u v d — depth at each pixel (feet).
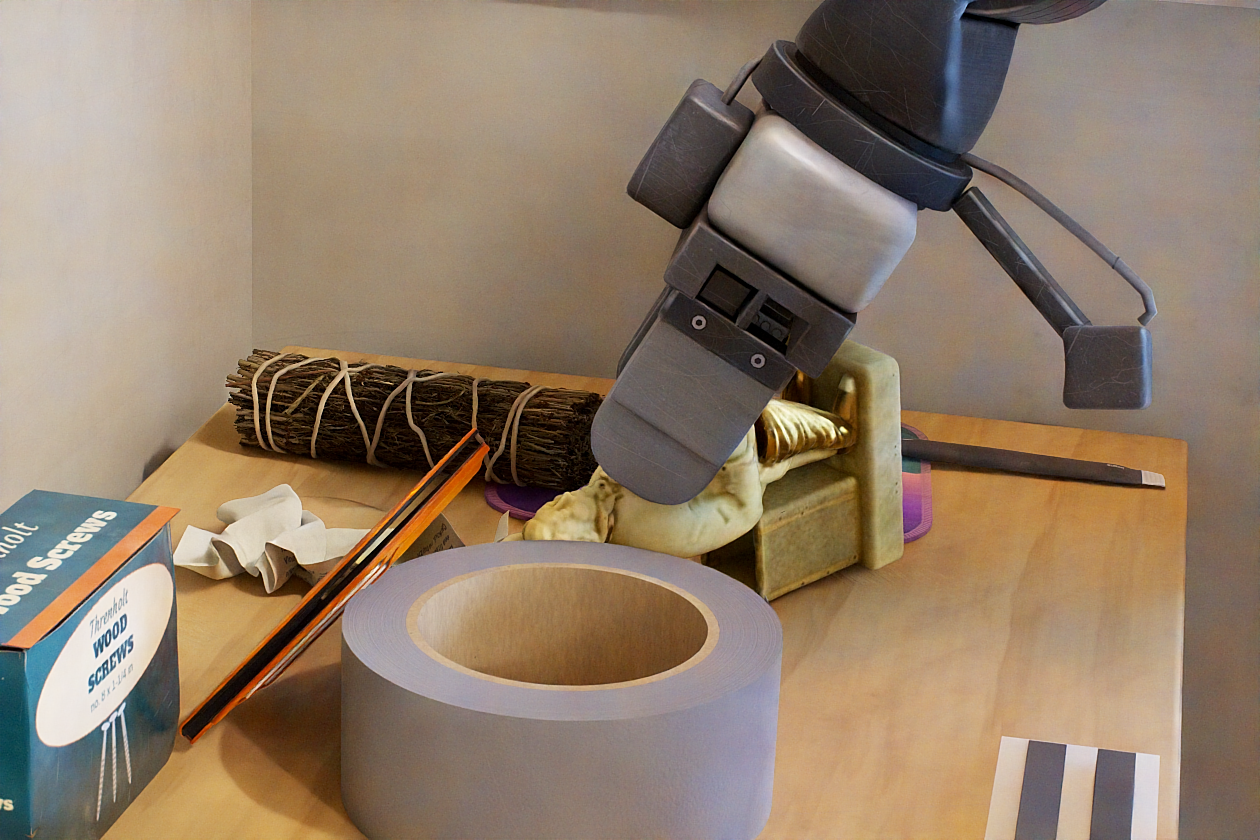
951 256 3.401
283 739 2.482
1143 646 2.755
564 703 2.214
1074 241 3.364
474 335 3.562
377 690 2.258
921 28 2.473
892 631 2.764
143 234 3.185
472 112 3.464
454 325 3.563
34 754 2.133
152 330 3.249
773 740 2.352
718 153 2.599
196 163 3.338
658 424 2.607
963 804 2.418
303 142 3.522
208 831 2.315
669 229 3.463
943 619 2.798
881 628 2.770
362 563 2.586
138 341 3.206
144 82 3.135
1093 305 3.385
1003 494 3.139
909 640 2.745
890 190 2.537
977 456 3.191
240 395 3.122
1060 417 3.440
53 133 2.888
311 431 3.104
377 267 3.558
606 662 2.504
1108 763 2.461
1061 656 2.724
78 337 3.019
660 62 3.394
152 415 3.280
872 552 2.857
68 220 2.955
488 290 3.538
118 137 3.073
